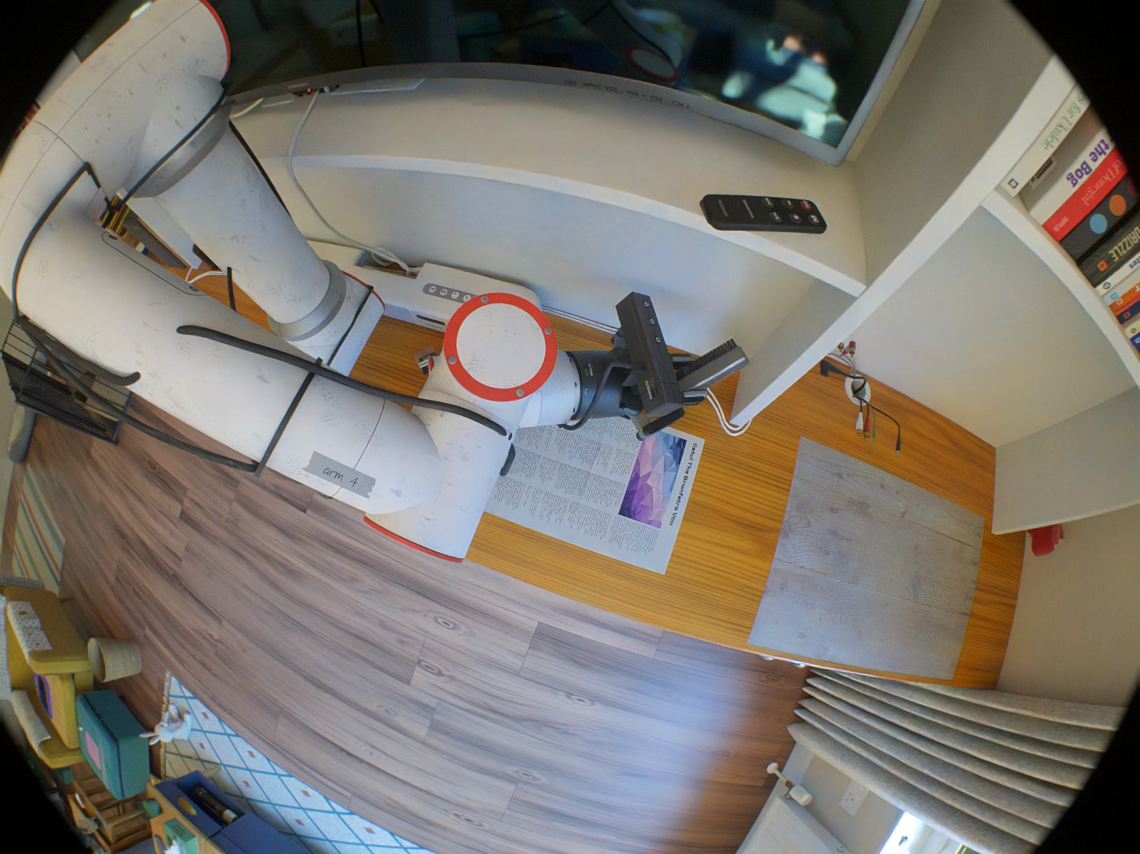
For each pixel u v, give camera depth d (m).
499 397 0.281
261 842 0.771
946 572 0.548
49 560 1.258
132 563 1.287
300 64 0.280
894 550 0.567
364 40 0.254
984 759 0.345
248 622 1.241
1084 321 0.242
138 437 1.457
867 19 0.125
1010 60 0.062
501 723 1.163
